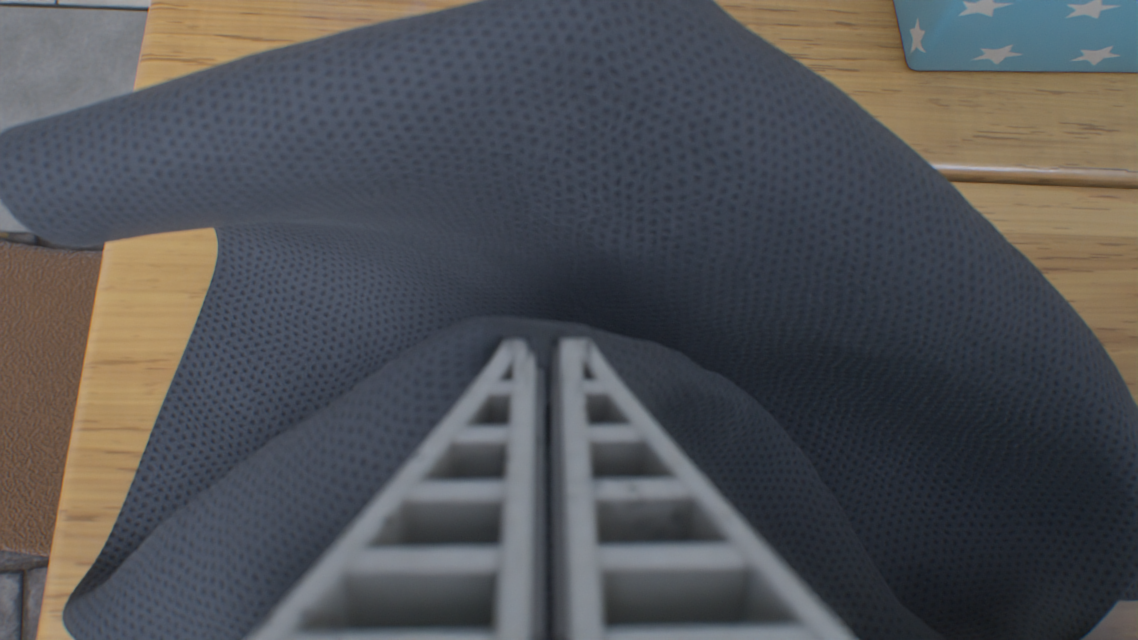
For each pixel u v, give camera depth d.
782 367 0.190
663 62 0.139
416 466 0.094
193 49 0.240
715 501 0.089
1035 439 0.188
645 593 0.082
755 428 0.188
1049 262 0.239
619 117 0.142
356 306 0.215
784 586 0.078
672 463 0.095
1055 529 0.194
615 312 0.180
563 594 0.078
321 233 0.203
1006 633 0.181
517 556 0.081
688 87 0.141
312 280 0.216
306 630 0.075
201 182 0.146
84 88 1.076
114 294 0.216
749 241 0.157
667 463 0.095
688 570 0.081
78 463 0.202
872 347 0.175
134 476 0.201
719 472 0.190
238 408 0.208
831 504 0.191
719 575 0.081
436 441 0.099
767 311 0.170
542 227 0.159
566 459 0.096
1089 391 0.179
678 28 0.139
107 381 0.209
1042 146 0.251
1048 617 0.184
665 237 0.156
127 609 0.161
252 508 0.149
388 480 0.137
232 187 0.148
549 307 0.192
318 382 0.211
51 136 0.147
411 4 0.250
